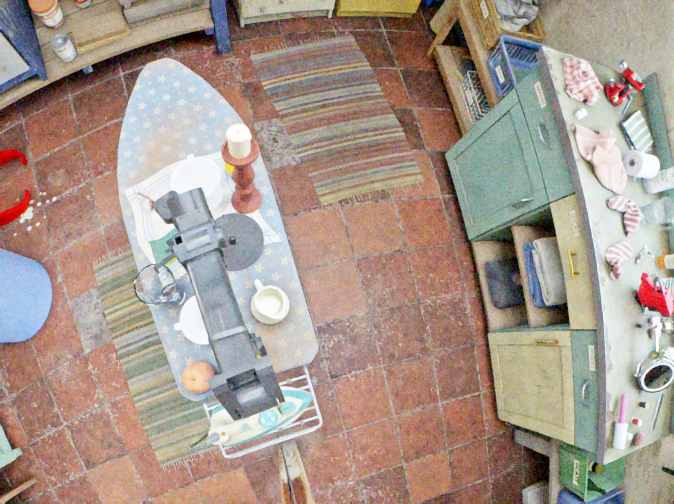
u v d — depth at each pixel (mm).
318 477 1877
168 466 1673
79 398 1418
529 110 652
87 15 467
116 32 534
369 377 1707
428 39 881
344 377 1683
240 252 657
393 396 1774
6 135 707
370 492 1980
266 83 931
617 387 1003
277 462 1782
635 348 951
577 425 1240
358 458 1880
